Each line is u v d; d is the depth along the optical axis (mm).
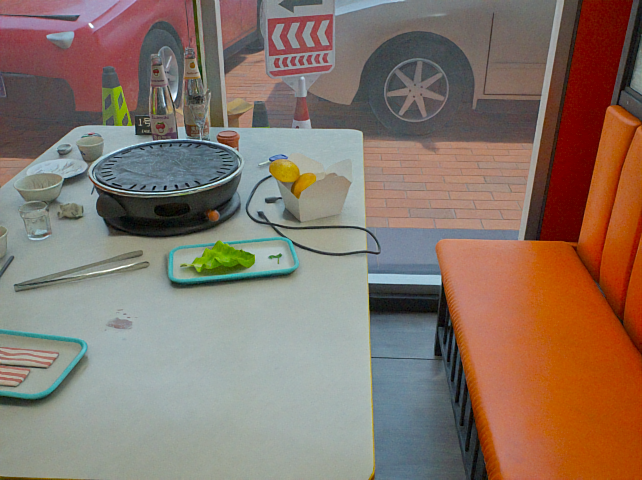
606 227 1771
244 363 1001
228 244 1318
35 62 3716
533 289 1733
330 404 919
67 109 3800
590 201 1874
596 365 1455
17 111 4075
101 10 3836
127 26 3942
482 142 4201
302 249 1331
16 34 3734
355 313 1123
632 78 1744
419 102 4186
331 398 931
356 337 1061
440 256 1955
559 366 1451
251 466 818
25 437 863
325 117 4692
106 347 1038
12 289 1193
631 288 1586
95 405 918
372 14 3974
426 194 3451
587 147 2127
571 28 1984
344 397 933
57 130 4416
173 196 1331
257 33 6553
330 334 1069
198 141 1611
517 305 1667
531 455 1221
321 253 1312
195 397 933
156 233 1373
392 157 3954
